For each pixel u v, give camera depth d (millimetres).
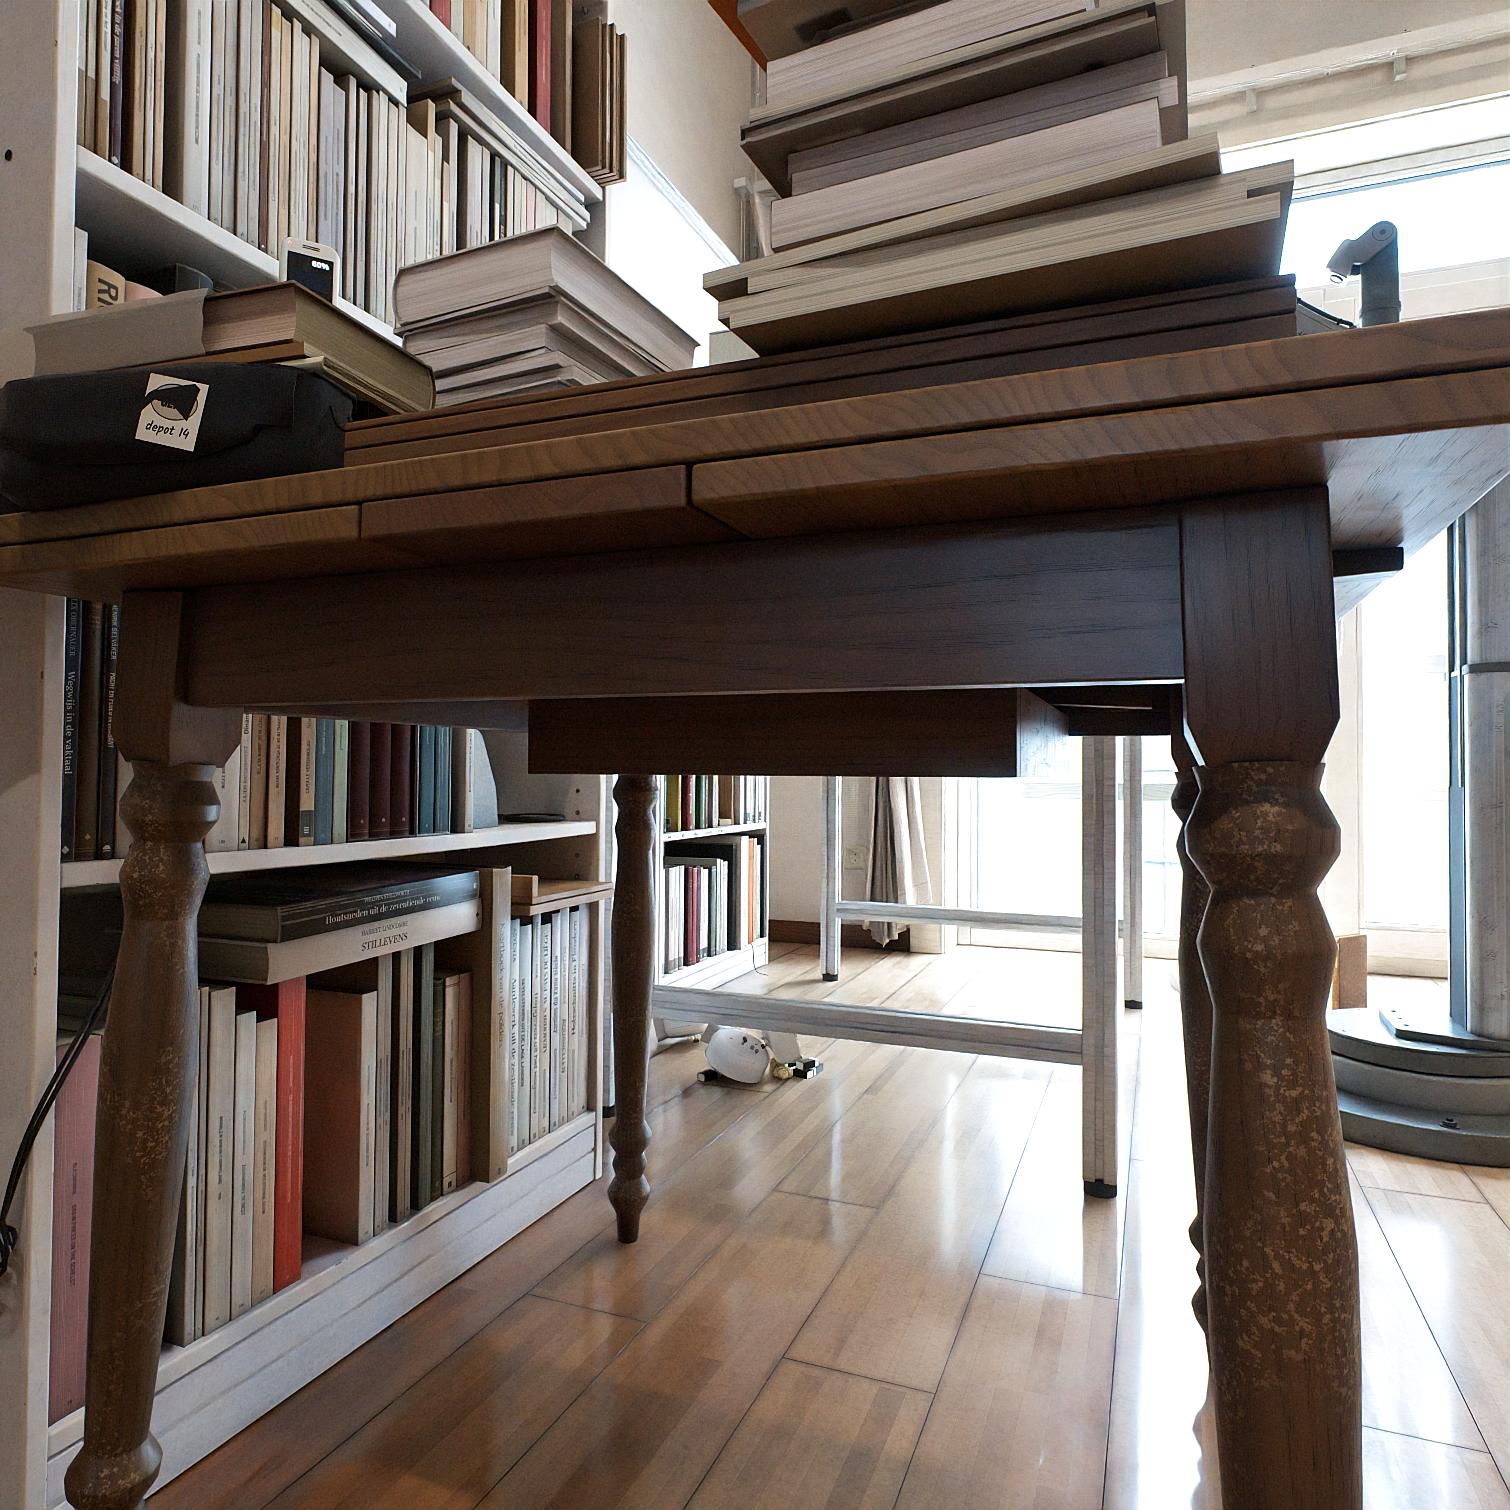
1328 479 388
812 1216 1334
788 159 489
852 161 471
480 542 505
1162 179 378
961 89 443
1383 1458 868
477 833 1202
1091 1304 1117
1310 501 395
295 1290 944
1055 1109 1767
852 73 469
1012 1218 1332
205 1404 862
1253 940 394
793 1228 1298
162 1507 800
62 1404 752
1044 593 440
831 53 474
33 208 745
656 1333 1053
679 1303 1113
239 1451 866
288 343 573
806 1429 901
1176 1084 1916
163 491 554
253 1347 902
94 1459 635
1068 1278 1174
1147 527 425
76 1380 762
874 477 402
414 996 1121
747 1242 1259
